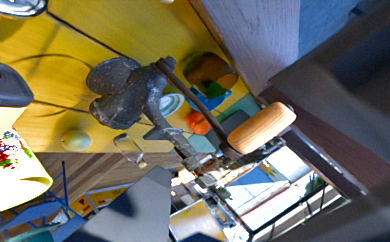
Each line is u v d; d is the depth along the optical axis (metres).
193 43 0.408
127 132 0.551
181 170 6.101
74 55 0.289
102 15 0.264
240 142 0.187
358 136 0.062
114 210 0.100
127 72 0.335
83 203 3.386
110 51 0.319
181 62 0.436
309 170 10.817
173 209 4.809
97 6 0.251
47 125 0.370
